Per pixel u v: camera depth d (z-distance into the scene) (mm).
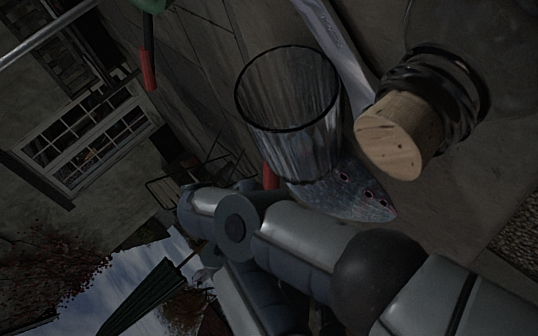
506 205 191
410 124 56
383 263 61
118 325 3318
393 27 171
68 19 1242
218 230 88
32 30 3719
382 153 64
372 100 206
